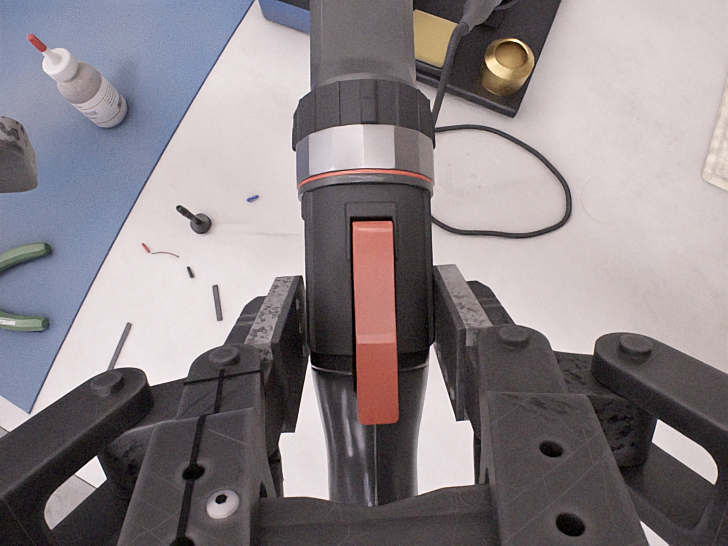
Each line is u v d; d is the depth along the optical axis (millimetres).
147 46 401
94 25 408
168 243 365
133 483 67
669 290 347
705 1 400
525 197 364
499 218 361
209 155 379
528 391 59
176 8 408
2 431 1205
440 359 102
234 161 377
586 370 70
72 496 1167
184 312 353
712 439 50
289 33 401
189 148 381
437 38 359
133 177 375
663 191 363
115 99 364
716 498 50
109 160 379
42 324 343
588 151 371
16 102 394
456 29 205
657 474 66
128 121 386
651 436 66
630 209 360
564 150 372
